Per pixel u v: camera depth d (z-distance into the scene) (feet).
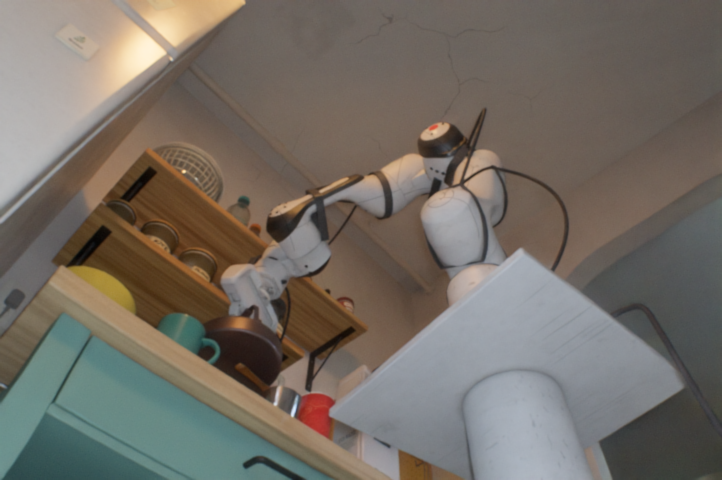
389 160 7.963
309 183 8.206
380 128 7.654
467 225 2.737
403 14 6.714
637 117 7.521
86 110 1.671
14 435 1.707
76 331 2.147
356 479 2.918
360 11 6.694
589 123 7.594
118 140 3.716
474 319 1.814
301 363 5.778
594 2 6.569
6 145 1.321
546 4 6.609
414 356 1.928
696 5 6.555
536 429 1.744
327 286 7.244
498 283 1.715
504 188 3.323
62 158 1.599
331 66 7.120
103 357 2.192
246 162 7.471
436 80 7.232
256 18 6.740
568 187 8.241
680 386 2.046
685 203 6.633
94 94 1.751
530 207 8.465
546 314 1.798
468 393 2.039
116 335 2.236
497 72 7.161
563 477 1.590
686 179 6.674
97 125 1.775
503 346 1.894
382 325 7.898
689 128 7.219
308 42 6.929
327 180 8.173
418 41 6.919
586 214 7.666
